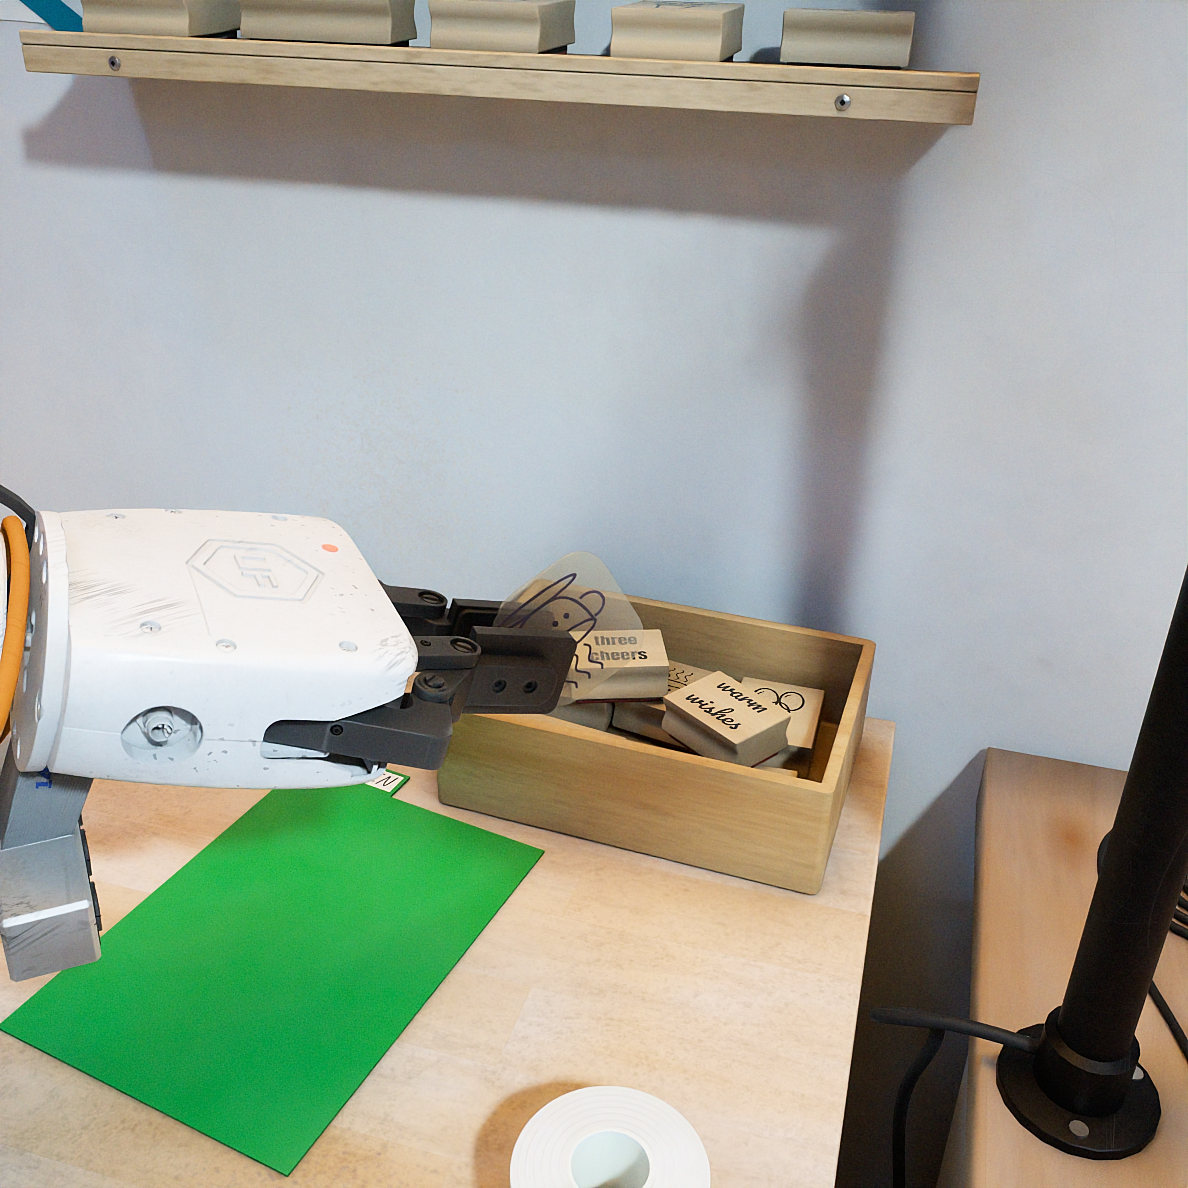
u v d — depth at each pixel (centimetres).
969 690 66.6
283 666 33.8
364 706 35.3
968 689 66.5
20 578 32.4
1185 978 52.7
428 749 36.5
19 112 67.1
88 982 50.1
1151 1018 50.8
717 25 48.9
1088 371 57.1
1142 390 56.8
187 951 51.7
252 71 54.4
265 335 69.1
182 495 76.1
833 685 64.9
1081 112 52.4
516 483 68.8
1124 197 53.4
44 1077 46.2
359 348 67.7
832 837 57.2
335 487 72.5
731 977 51.1
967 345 58.2
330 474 72.2
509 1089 46.1
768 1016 49.3
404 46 56.4
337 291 66.5
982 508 61.7
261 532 39.9
